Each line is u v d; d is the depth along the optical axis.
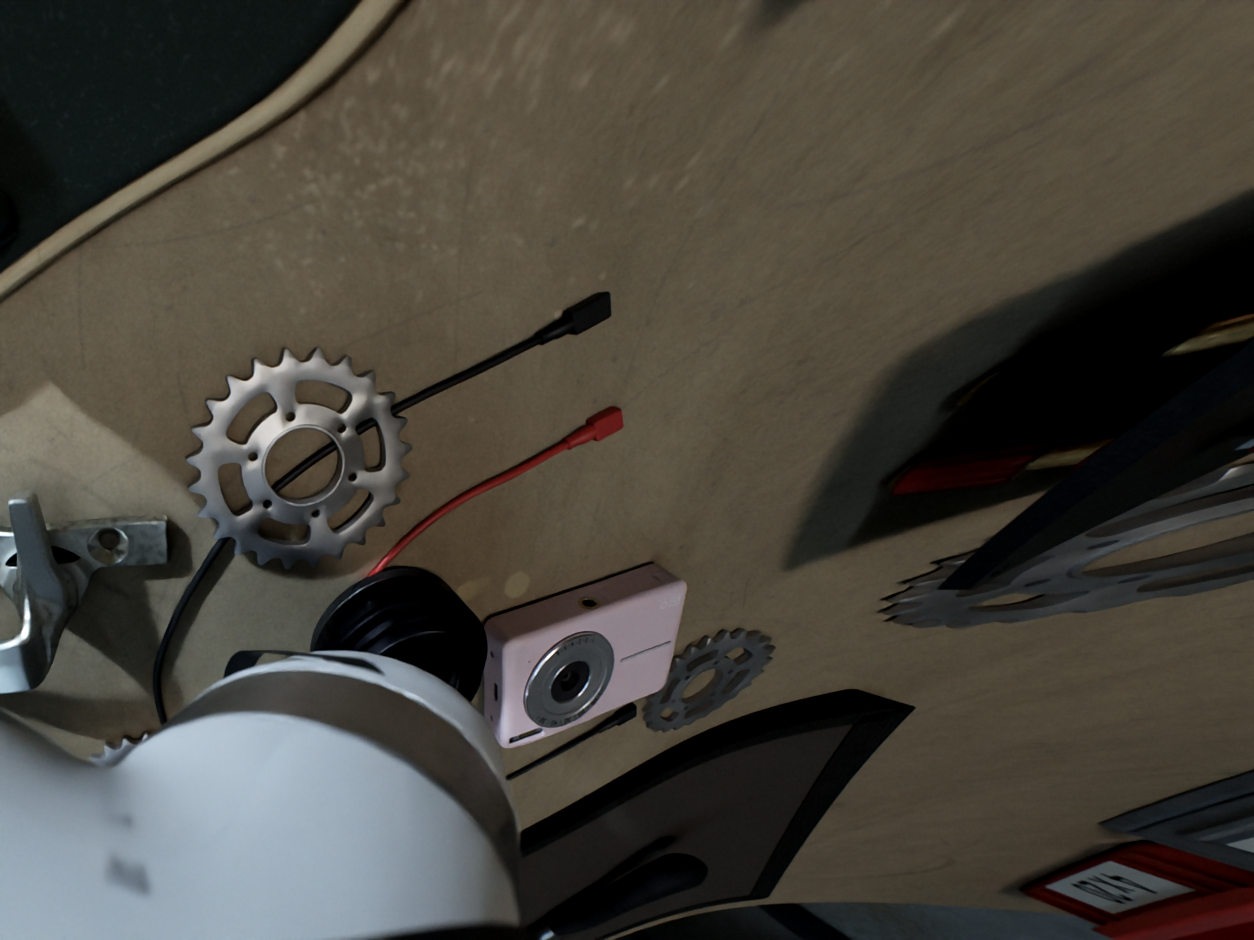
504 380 0.144
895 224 0.121
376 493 0.164
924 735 0.246
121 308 0.137
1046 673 0.218
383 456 0.159
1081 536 0.172
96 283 0.133
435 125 0.104
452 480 0.166
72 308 0.137
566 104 0.103
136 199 0.112
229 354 0.145
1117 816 0.283
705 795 0.266
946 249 0.125
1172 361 0.146
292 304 0.135
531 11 0.096
